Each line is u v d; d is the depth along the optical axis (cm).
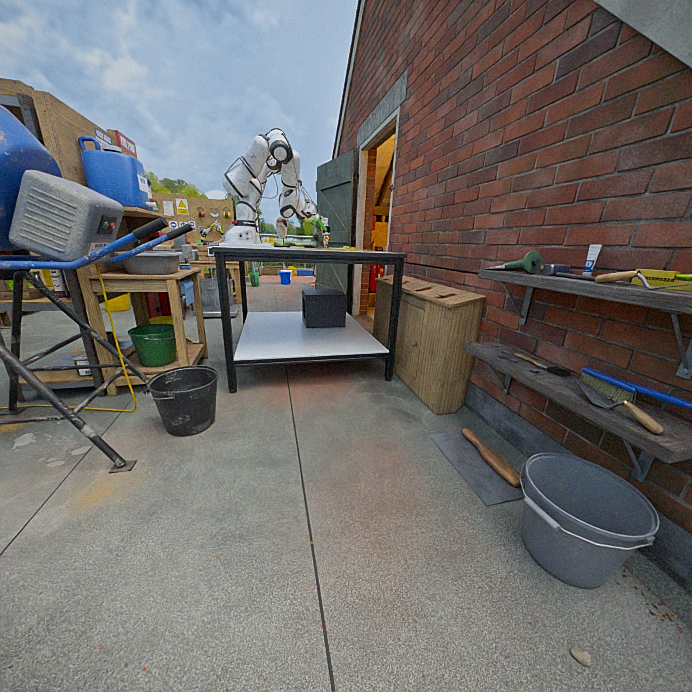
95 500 108.2
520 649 72.6
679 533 83.2
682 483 82.4
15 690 62.8
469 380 170.7
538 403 126.2
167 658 68.5
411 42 216.9
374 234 556.6
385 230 559.3
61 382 169.8
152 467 124.8
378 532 100.6
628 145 91.4
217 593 81.5
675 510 84.1
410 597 82.3
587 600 83.5
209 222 595.4
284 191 195.0
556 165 114.2
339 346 210.0
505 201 138.5
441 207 190.1
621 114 92.6
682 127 79.1
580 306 107.3
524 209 129.2
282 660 69.0
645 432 75.8
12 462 124.5
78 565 86.9
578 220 106.6
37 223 103.0
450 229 181.0
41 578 83.2
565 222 111.3
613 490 93.8
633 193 90.4
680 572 83.0
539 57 118.5
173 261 176.6
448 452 140.9
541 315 123.1
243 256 164.0
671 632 77.2
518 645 73.3
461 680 66.9
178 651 69.8
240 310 408.5
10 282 2050.5
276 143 156.2
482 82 149.7
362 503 111.6
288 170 172.7
